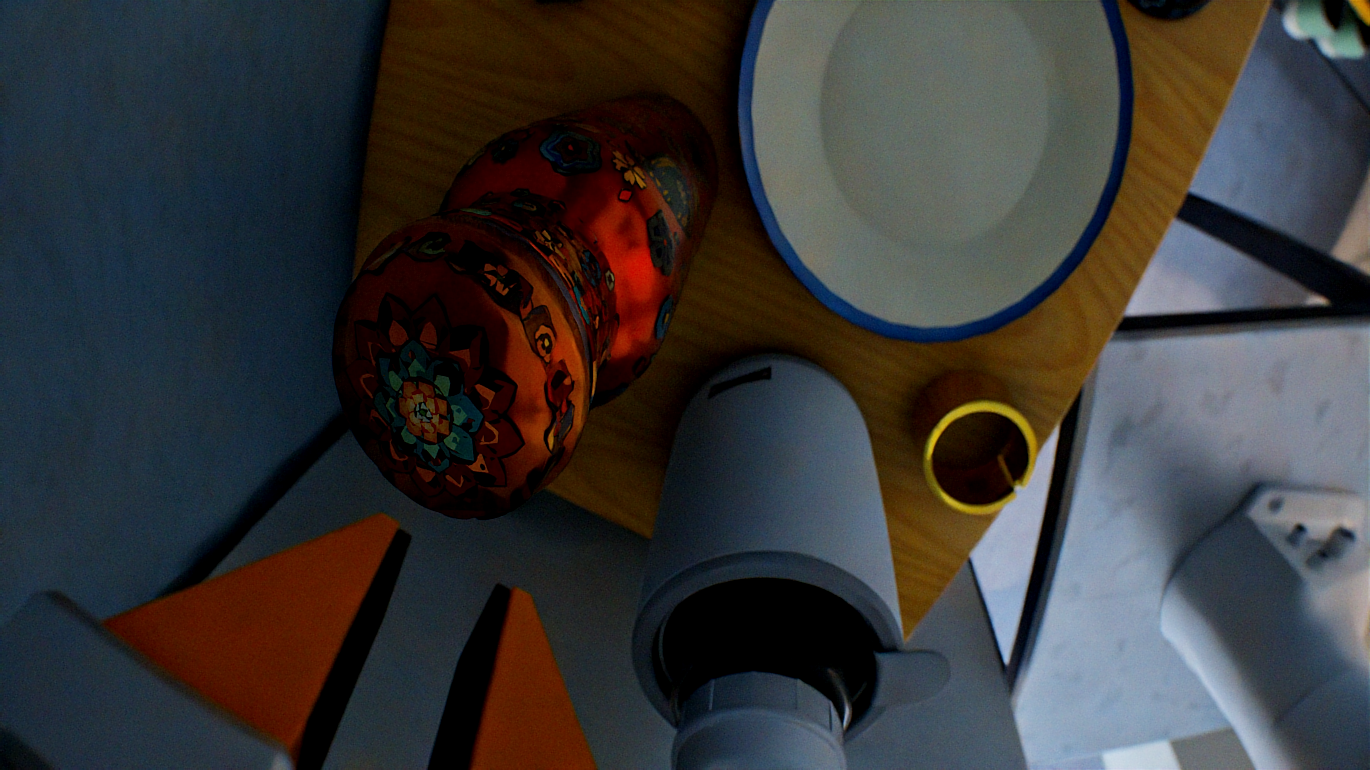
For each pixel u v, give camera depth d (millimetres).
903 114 258
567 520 439
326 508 355
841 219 280
